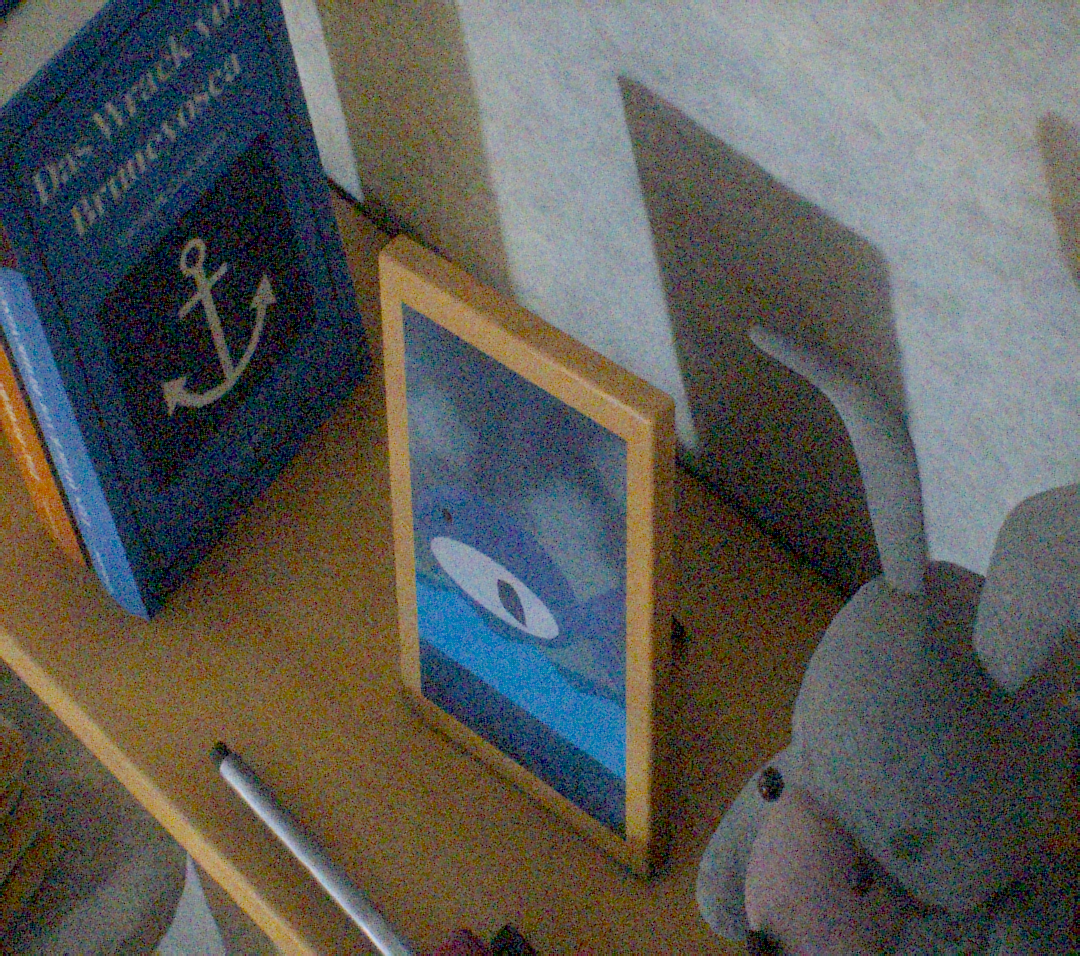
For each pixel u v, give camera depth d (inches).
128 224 33.73
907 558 27.00
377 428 38.06
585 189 34.78
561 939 33.11
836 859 26.88
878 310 30.91
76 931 60.90
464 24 34.88
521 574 32.26
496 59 34.73
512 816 34.19
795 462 34.43
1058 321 28.30
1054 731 26.90
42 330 33.28
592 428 30.20
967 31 26.80
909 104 28.23
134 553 36.17
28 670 37.10
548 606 32.16
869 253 30.39
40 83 31.73
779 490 35.19
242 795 34.54
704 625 35.23
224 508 37.27
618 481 30.28
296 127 35.47
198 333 35.50
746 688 34.59
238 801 35.07
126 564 36.19
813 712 27.29
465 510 32.49
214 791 35.23
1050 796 26.95
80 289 33.51
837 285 31.30
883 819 26.63
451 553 33.06
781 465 34.77
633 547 30.59
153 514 36.17
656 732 31.94
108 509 35.44
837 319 31.71
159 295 34.65
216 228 35.01
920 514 26.66
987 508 31.44
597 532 30.92
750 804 30.33
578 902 33.35
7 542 38.16
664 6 30.89
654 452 29.70
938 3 26.92
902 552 27.02
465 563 32.95
